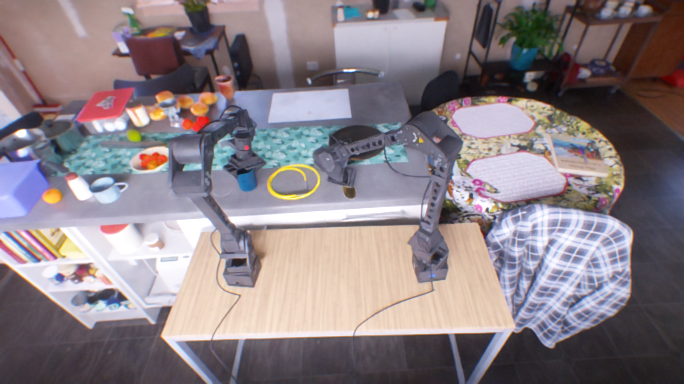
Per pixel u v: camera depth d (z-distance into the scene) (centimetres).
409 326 107.0
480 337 185.6
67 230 140.3
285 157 154.7
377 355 180.9
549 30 301.8
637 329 186.0
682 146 291.7
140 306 184.9
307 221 143.6
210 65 356.1
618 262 130.9
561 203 148.4
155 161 150.4
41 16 318.1
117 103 176.4
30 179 149.7
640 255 218.3
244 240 111.7
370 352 182.1
